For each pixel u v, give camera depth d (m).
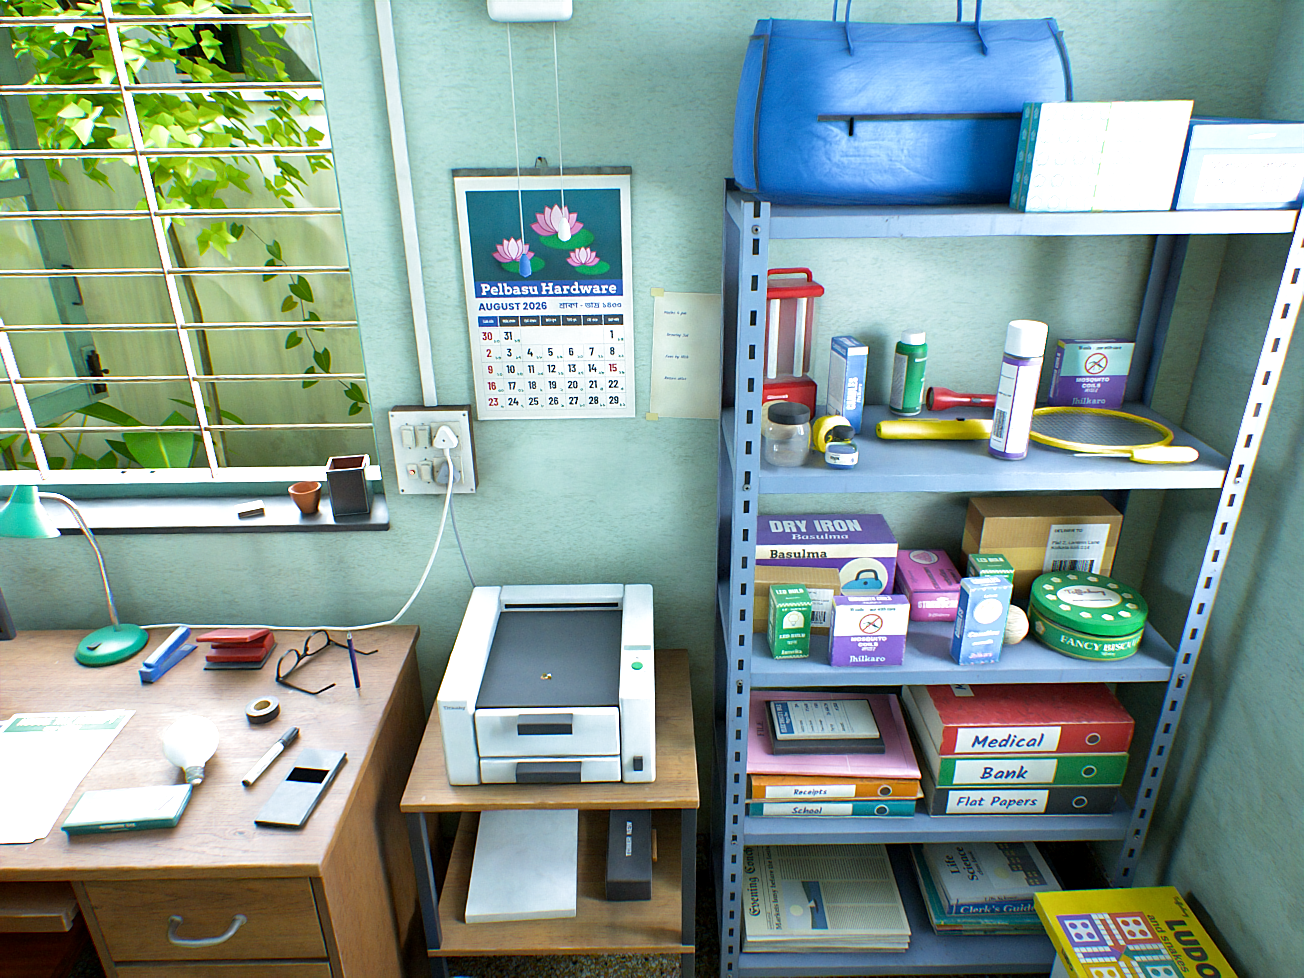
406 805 1.503
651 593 1.756
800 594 1.544
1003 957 1.848
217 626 1.815
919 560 1.739
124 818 1.318
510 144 1.502
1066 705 1.665
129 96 1.623
